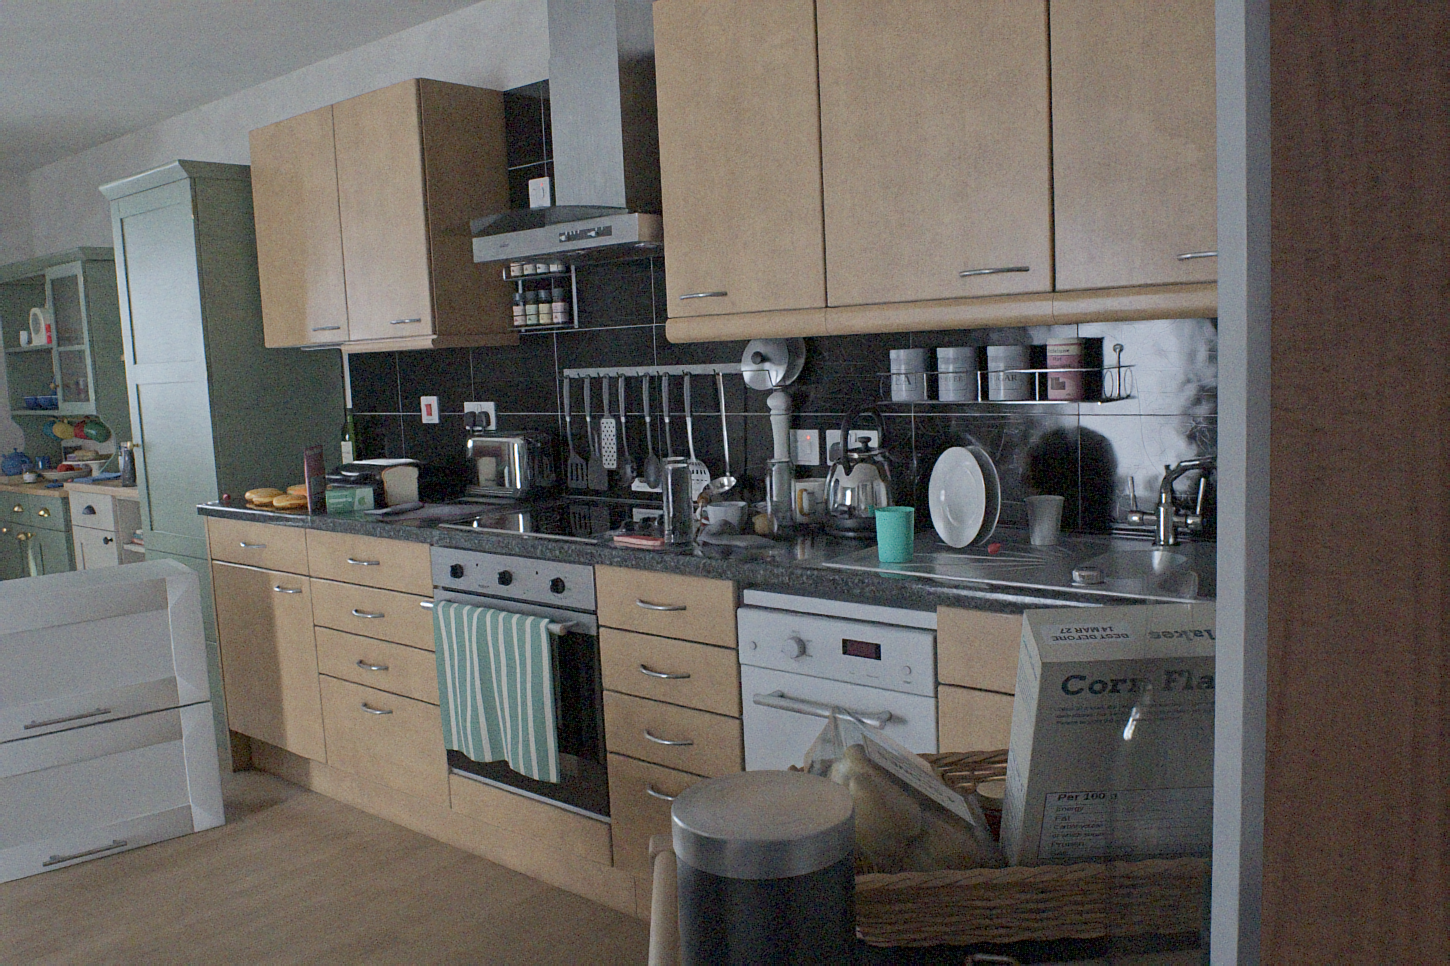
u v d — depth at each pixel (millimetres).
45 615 3034
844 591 2104
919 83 2197
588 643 2594
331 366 4091
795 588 2302
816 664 2189
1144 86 1930
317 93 4044
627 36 2817
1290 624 424
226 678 3747
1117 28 1946
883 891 870
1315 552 414
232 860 3115
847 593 2101
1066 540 2347
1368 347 391
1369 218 386
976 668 1971
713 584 2332
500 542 2718
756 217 2482
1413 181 373
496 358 3572
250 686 3647
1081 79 1997
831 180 2350
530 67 3337
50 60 3775
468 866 3028
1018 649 1916
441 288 3273
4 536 5362
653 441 3188
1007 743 1950
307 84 4077
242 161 4421
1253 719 507
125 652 3169
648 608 2406
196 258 3697
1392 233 380
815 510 2661
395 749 3151
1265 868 442
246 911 2815
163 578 3214
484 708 2743
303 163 3571
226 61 3935
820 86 2340
